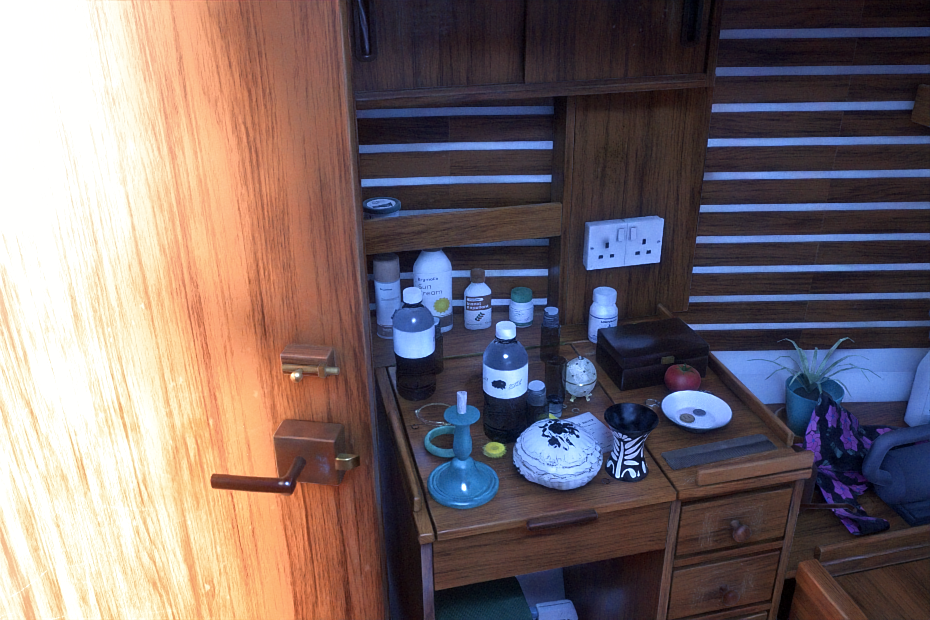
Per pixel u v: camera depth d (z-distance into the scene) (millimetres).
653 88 1342
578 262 1565
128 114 769
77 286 861
